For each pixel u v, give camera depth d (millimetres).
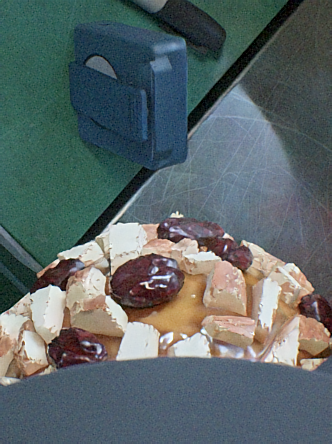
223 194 496
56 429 52
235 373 58
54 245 443
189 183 480
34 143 419
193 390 55
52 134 423
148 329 163
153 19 434
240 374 58
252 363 61
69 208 441
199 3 446
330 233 557
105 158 444
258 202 513
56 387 59
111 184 451
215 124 477
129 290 169
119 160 449
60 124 423
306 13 488
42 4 399
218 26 440
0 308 1428
